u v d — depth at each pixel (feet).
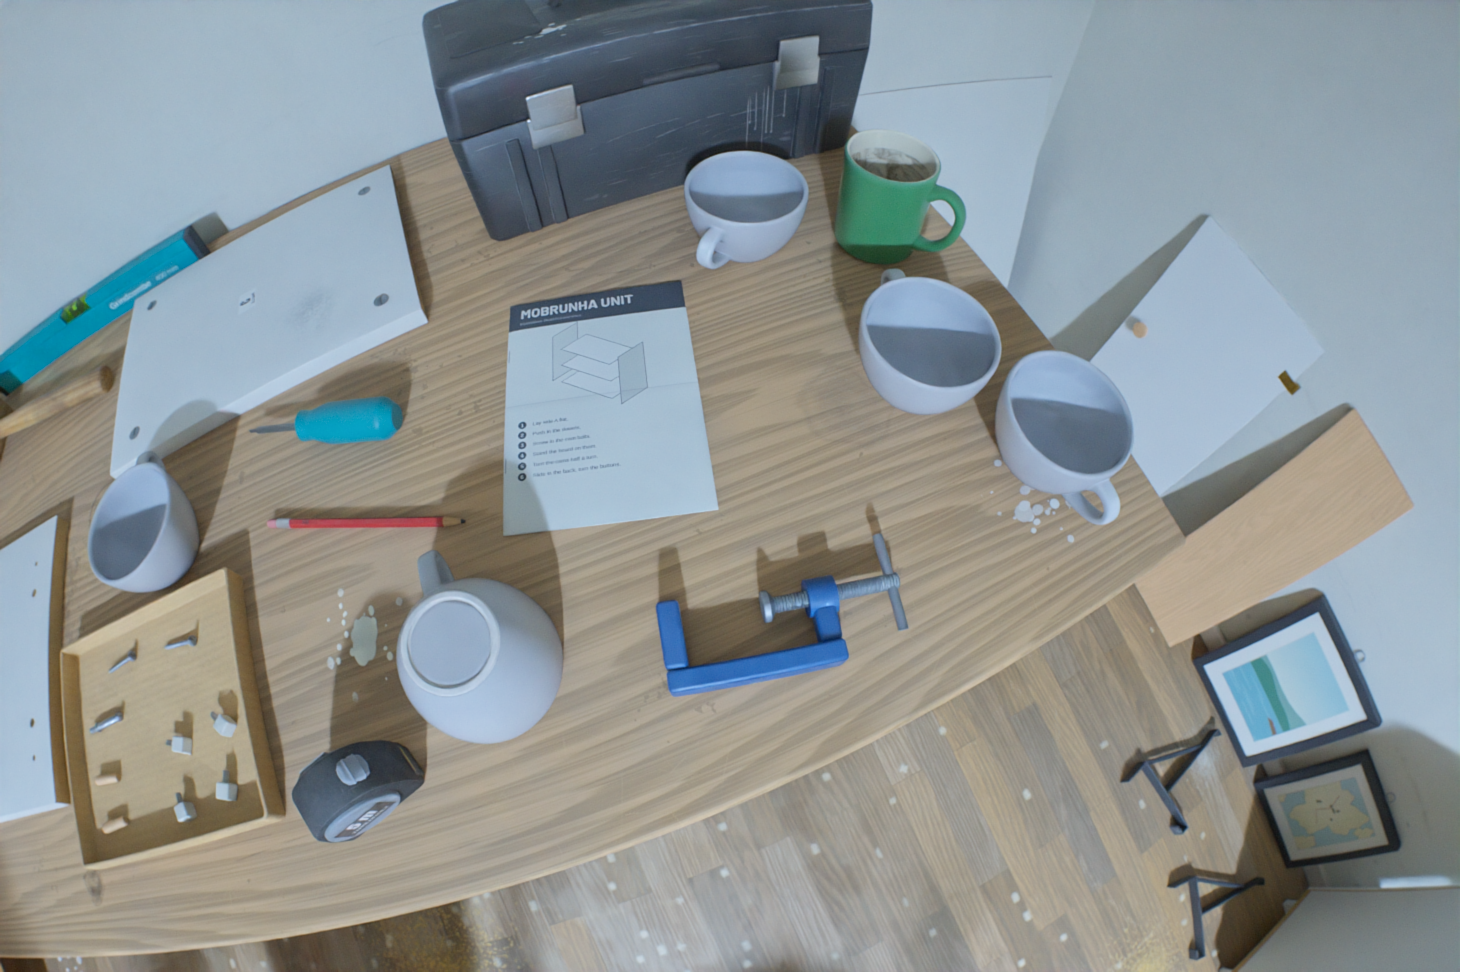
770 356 1.593
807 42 1.558
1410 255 1.536
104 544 1.210
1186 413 3.044
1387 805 1.984
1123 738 3.288
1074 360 1.336
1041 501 1.388
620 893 3.035
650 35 1.414
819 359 1.586
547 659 1.158
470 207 1.922
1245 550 2.863
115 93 1.342
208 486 1.456
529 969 2.804
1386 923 1.537
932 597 1.292
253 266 1.786
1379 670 2.117
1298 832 2.606
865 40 1.626
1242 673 3.068
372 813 0.990
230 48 1.484
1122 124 2.893
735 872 3.086
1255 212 2.308
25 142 1.224
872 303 1.425
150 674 1.189
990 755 3.323
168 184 1.739
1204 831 2.919
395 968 2.749
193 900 0.948
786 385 1.550
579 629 1.280
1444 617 1.678
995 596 1.286
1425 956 1.098
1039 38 2.773
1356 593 2.256
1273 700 2.835
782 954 2.848
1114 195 3.205
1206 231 2.615
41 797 0.954
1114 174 3.130
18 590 1.230
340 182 2.065
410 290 1.670
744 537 1.369
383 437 1.461
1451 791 1.542
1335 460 2.216
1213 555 3.095
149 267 1.759
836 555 1.344
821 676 1.224
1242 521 2.857
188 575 1.332
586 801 1.117
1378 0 1.129
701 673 1.160
